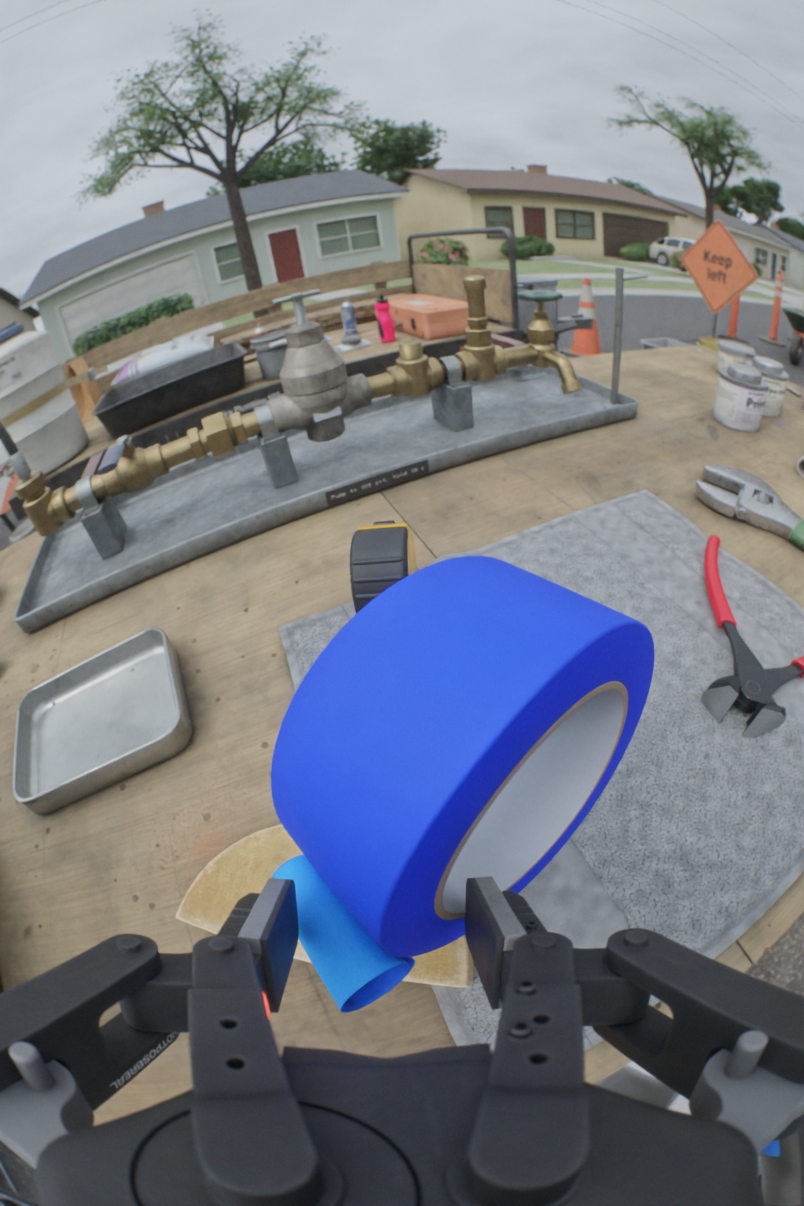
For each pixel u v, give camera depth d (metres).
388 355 1.821
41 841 0.222
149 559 0.400
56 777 0.255
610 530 0.375
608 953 0.070
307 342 0.420
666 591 0.317
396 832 0.080
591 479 0.446
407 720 0.088
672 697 0.254
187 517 0.482
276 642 0.334
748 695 0.223
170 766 0.264
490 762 0.081
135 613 0.379
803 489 0.406
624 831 0.203
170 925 0.189
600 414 0.520
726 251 2.923
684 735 0.235
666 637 0.287
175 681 0.289
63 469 1.504
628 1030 0.060
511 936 0.082
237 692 0.304
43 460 1.454
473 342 0.500
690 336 4.279
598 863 0.194
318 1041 0.147
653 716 0.247
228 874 0.187
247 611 0.362
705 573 0.312
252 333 2.238
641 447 0.490
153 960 0.062
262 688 0.304
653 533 0.366
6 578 0.473
